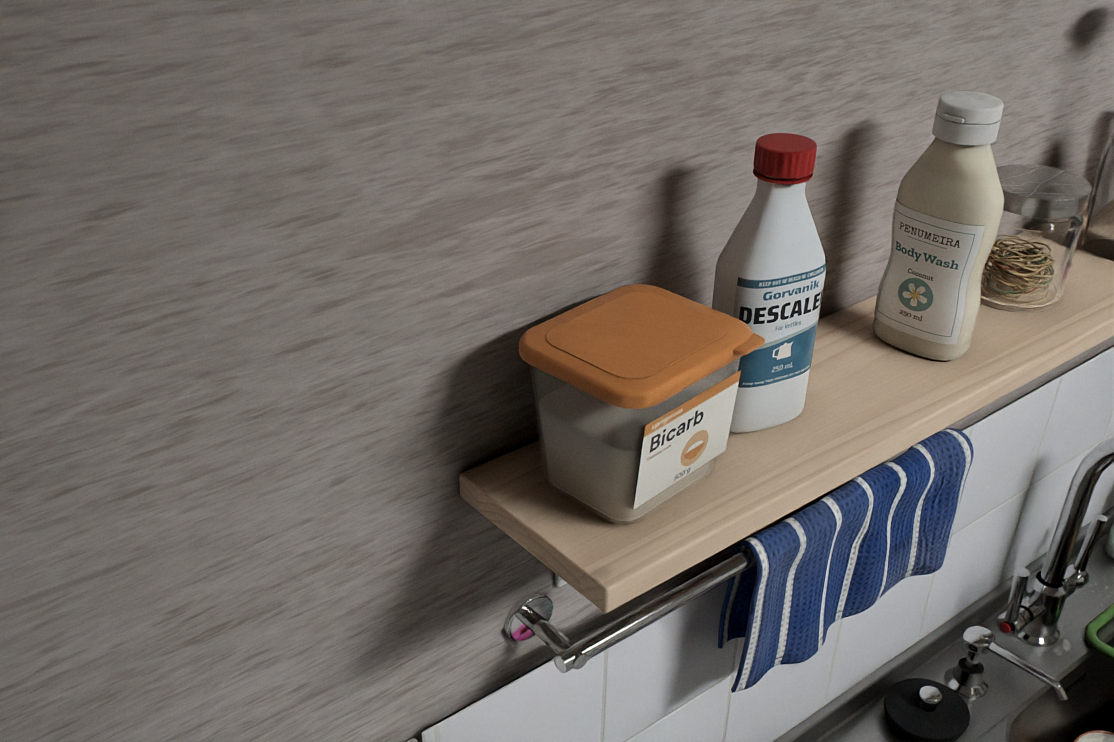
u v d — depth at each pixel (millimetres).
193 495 578
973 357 808
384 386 624
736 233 669
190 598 607
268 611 646
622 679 905
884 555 958
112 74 461
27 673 565
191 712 645
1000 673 1263
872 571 956
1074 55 917
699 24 648
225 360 554
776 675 1076
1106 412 1300
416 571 708
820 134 761
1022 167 863
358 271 579
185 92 482
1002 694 1237
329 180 545
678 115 670
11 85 439
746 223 662
